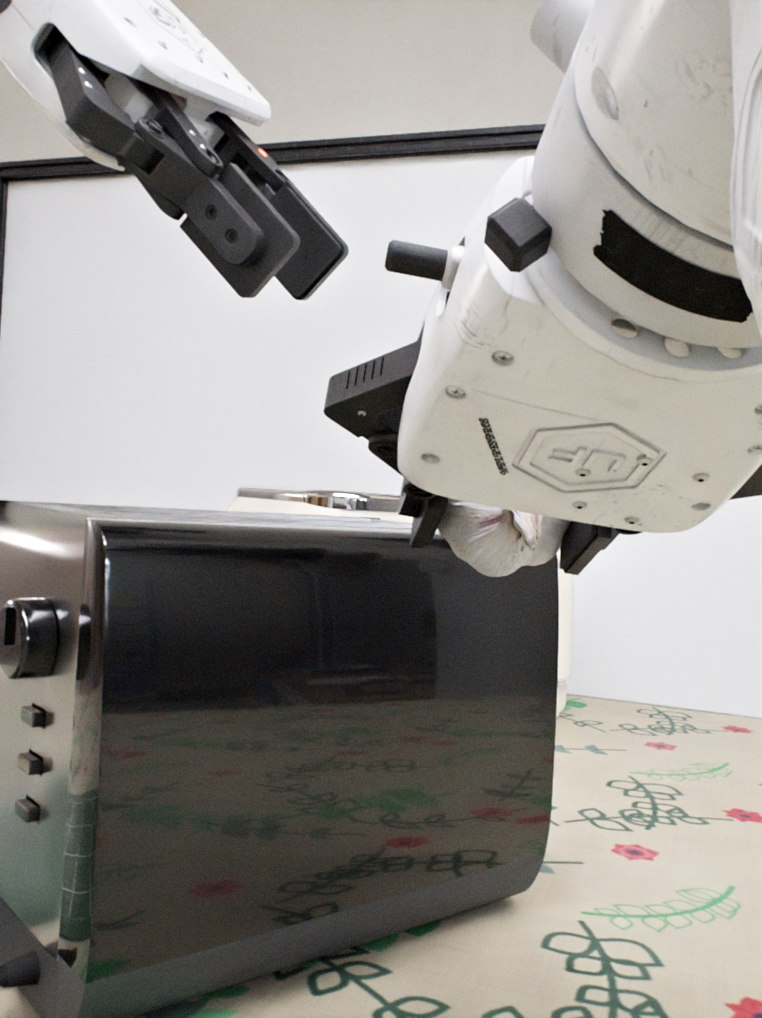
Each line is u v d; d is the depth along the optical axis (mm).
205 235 358
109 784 323
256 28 1384
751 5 111
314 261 401
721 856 572
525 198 221
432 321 256
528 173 231
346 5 1333
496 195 227
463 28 1272
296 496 784
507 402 247
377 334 1105
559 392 239
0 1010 362
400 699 406
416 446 276
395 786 405
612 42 167
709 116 155
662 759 786
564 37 208
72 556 345
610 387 234
